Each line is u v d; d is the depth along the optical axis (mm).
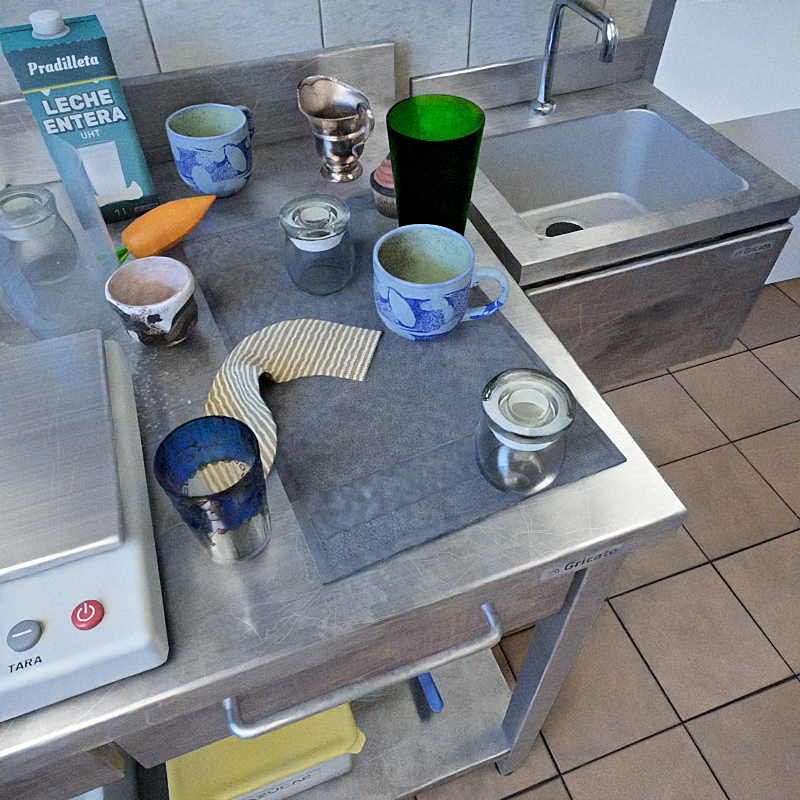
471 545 492
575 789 1186
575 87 1004
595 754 1221
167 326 596
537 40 948
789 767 1207
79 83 658
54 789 529
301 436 555
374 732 1071
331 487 521
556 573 504
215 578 477
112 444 474
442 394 583
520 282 758
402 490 517
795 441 1679
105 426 482
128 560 430
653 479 528
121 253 701
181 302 587
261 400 551
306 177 827
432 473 527
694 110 1597
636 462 539
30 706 402
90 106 676
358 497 514
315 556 482
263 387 590
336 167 809
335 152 782
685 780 1194
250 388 557
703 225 796
